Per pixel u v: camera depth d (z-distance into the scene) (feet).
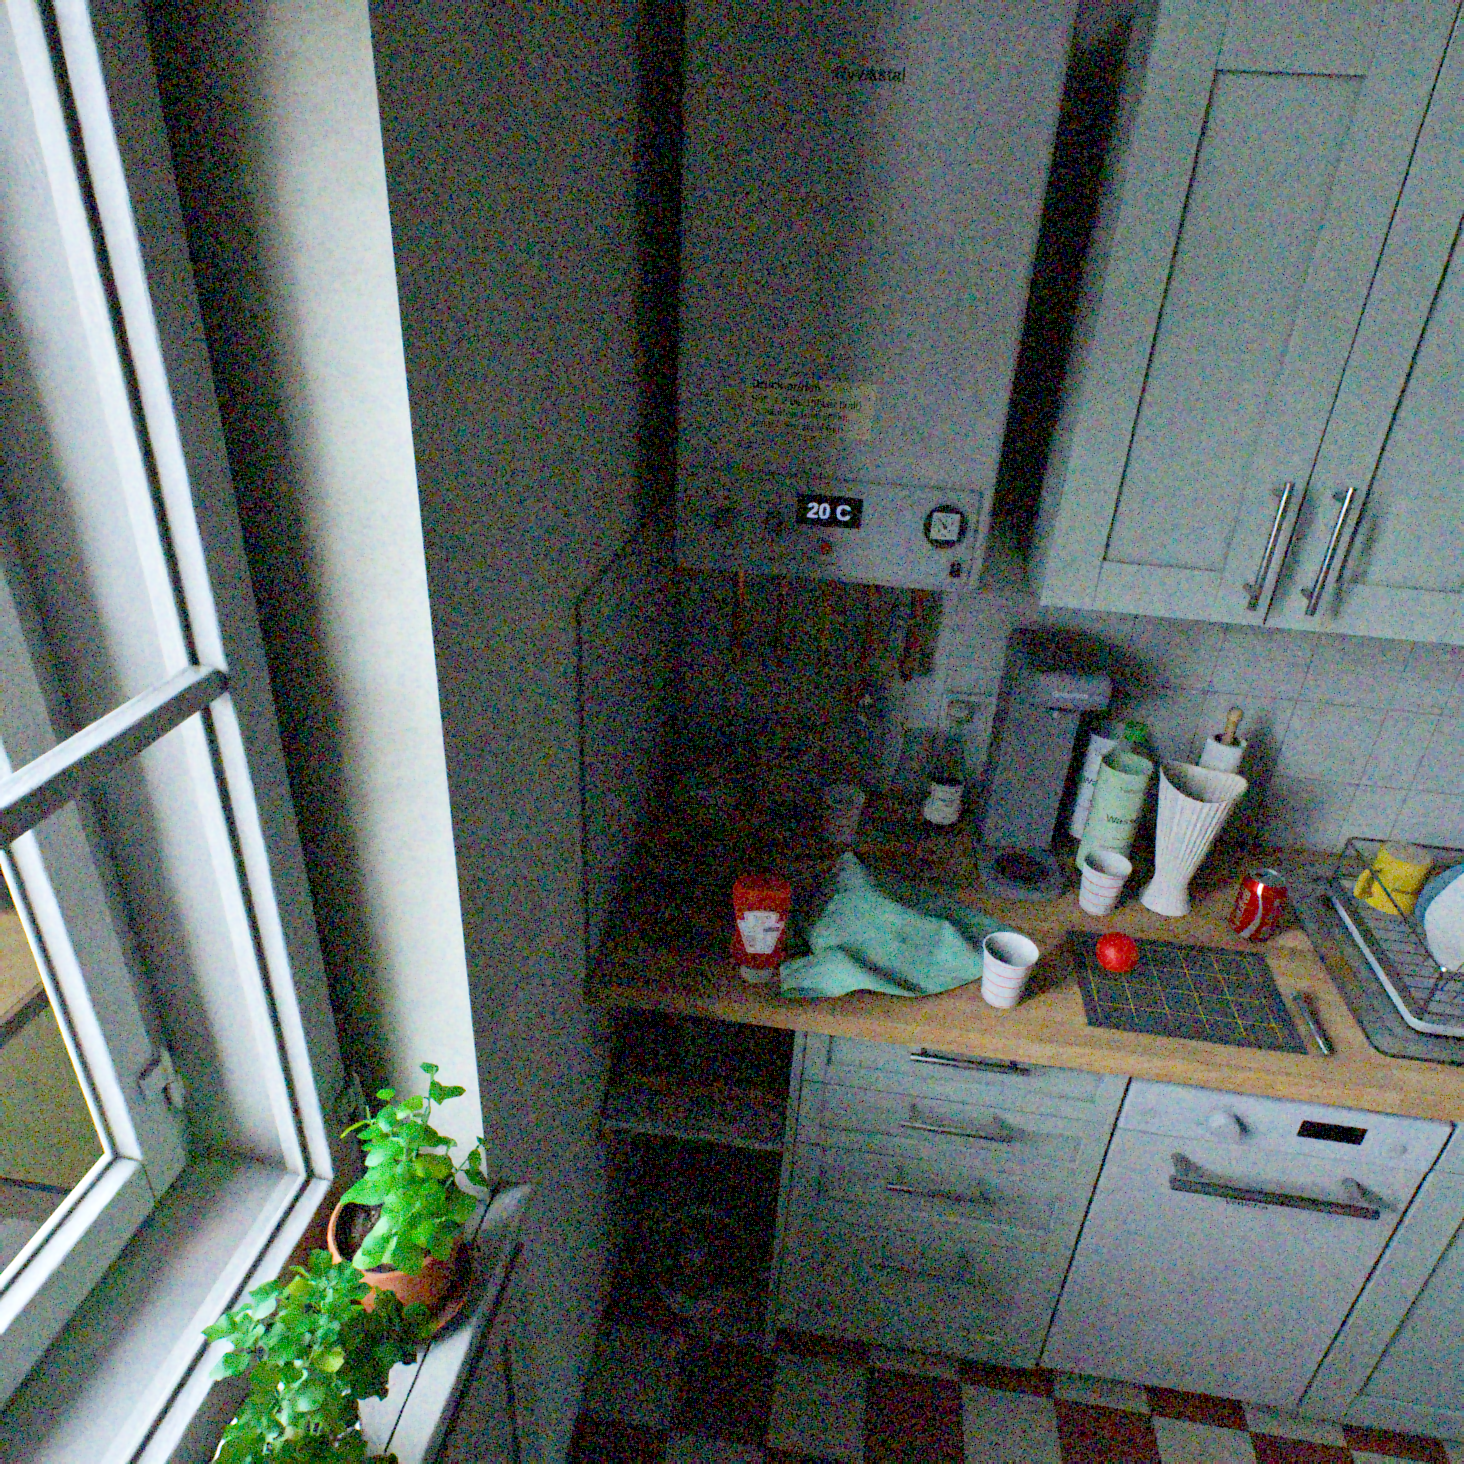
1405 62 3.516
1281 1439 5.987
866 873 5.188
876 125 3.860
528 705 3.524
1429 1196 4.886
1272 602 4.445
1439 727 5.712
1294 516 4.265
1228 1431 6.011
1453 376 3.964
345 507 2.523
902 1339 5.980
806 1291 5.895
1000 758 5.650
